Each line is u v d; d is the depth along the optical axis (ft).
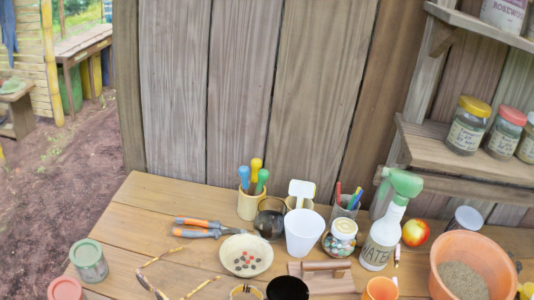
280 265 2.594
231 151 3.155
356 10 2.350
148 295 2.172
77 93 9.140
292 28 2.489
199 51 2.668
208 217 2.944
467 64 2.429
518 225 3.286
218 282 2.380
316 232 2.667
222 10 2.464
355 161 3.063
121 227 2.670
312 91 2.752
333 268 2.374
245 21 2.496
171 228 2.765
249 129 3.008
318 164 3.124
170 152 3.249
